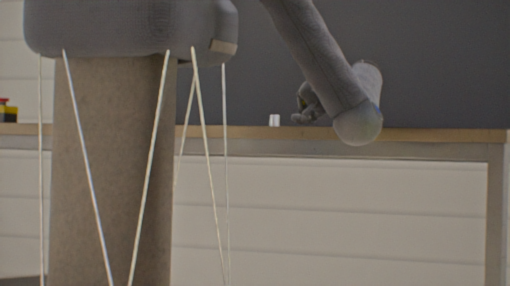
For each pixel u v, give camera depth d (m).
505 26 4.346
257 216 4.780
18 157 5.274
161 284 3.275
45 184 5.211
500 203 3.422
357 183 4.606
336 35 4.621
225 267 4.834
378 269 4.561
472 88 4.391
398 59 4.513
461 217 4.431
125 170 3.269
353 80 3.352
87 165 3.268
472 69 4.393
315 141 3.667
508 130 3.417
